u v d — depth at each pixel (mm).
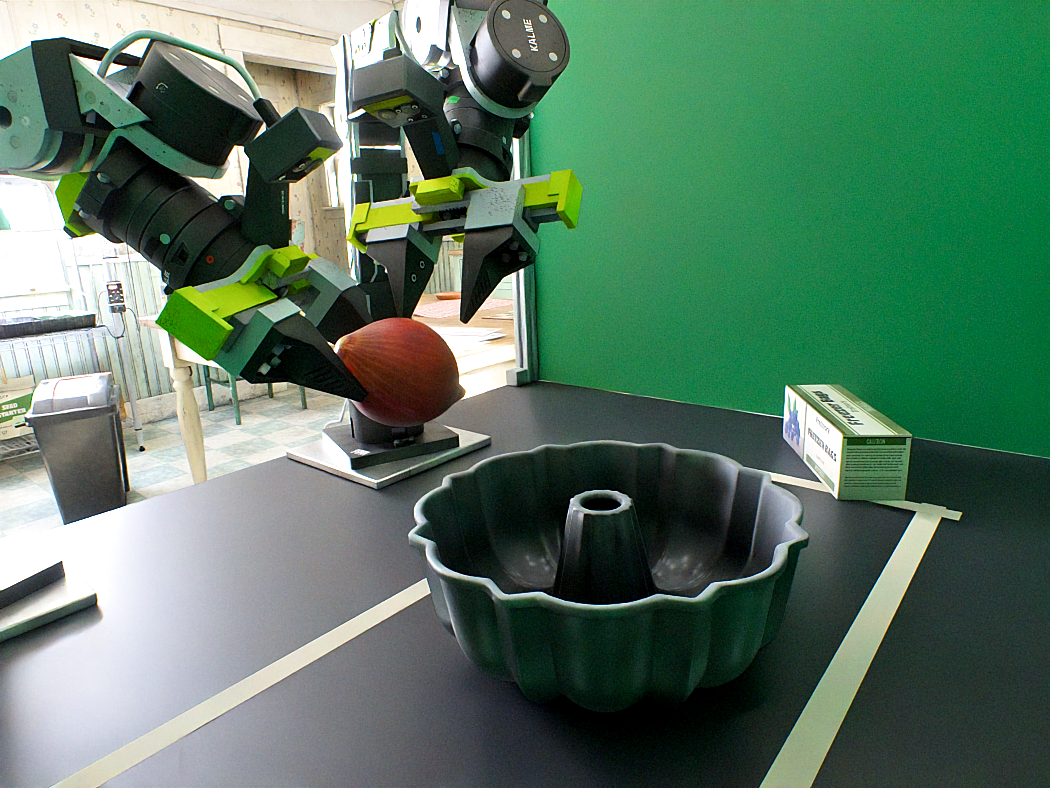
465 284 449
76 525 699
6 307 3221
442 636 483
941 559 555
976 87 729
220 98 366
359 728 398
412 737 389
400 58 403
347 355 400
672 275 1014
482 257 445
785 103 858
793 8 829
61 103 366
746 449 830
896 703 398
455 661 455
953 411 810
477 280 447
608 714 400
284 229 415
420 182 472
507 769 363
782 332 924
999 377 773
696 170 954
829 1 802
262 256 389
